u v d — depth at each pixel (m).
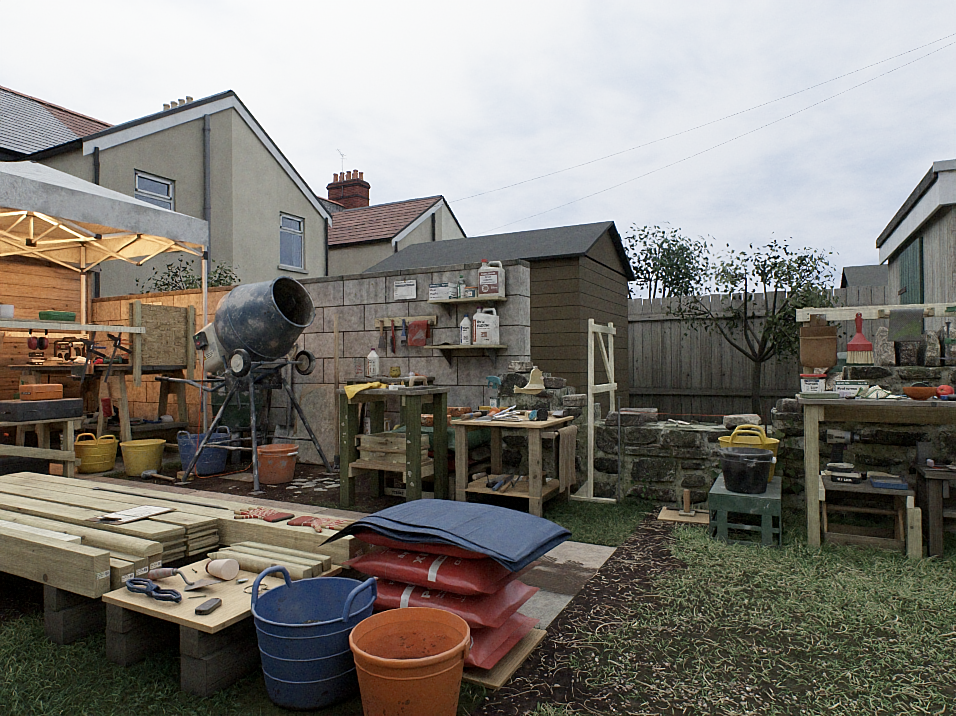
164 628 1.799
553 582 2.319
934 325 3.662
